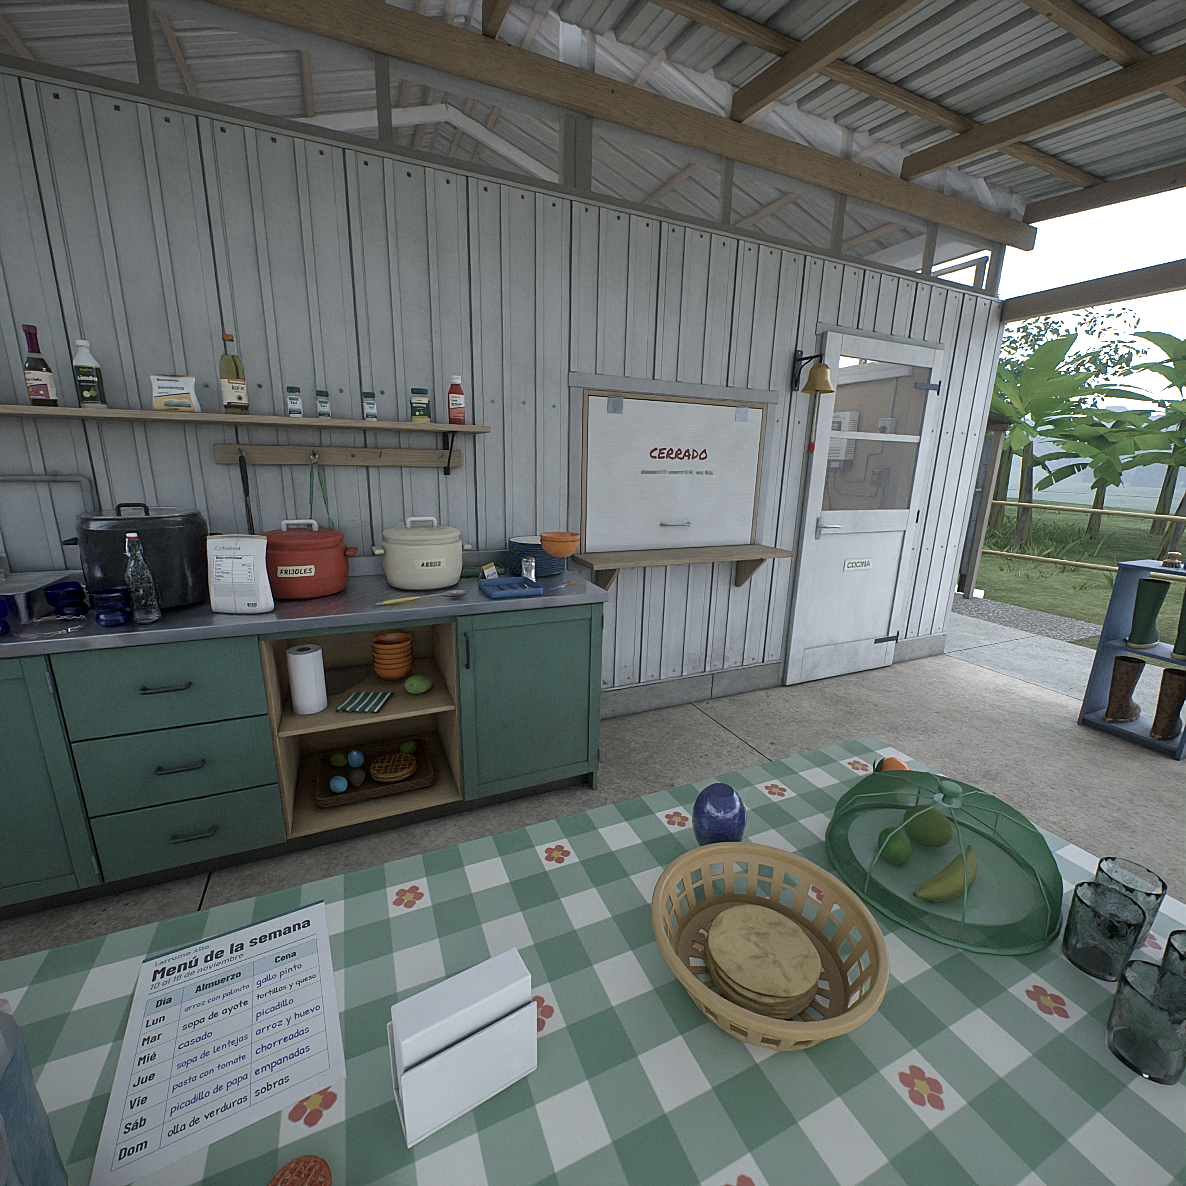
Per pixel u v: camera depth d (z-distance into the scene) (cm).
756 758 264.4
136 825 164.2
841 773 117.7
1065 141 274.8
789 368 297.5
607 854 91.9
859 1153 52.3
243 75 354.4
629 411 264.1
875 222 431.1
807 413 310.0
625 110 226.0
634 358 259.2
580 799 229.2
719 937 72.0
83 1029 61.6
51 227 168.4
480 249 220.9
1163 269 284.4
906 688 352.1
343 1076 57.7
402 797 208.3
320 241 198.4
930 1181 50.2
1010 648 435.8
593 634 214.6
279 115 405.6
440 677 226.2
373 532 228.9
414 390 211.0
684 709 314.9
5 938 156.4
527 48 362.9
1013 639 459.1
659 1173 50.5
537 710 212.9
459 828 209.4
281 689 195.4
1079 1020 65.4
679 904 77.1
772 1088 57.7
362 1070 58.5
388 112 198.2
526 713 211.2
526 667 206.5
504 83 206.3
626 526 278.1
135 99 169.4
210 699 164.6
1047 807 230.6
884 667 388.1
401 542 198.3
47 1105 54.2
